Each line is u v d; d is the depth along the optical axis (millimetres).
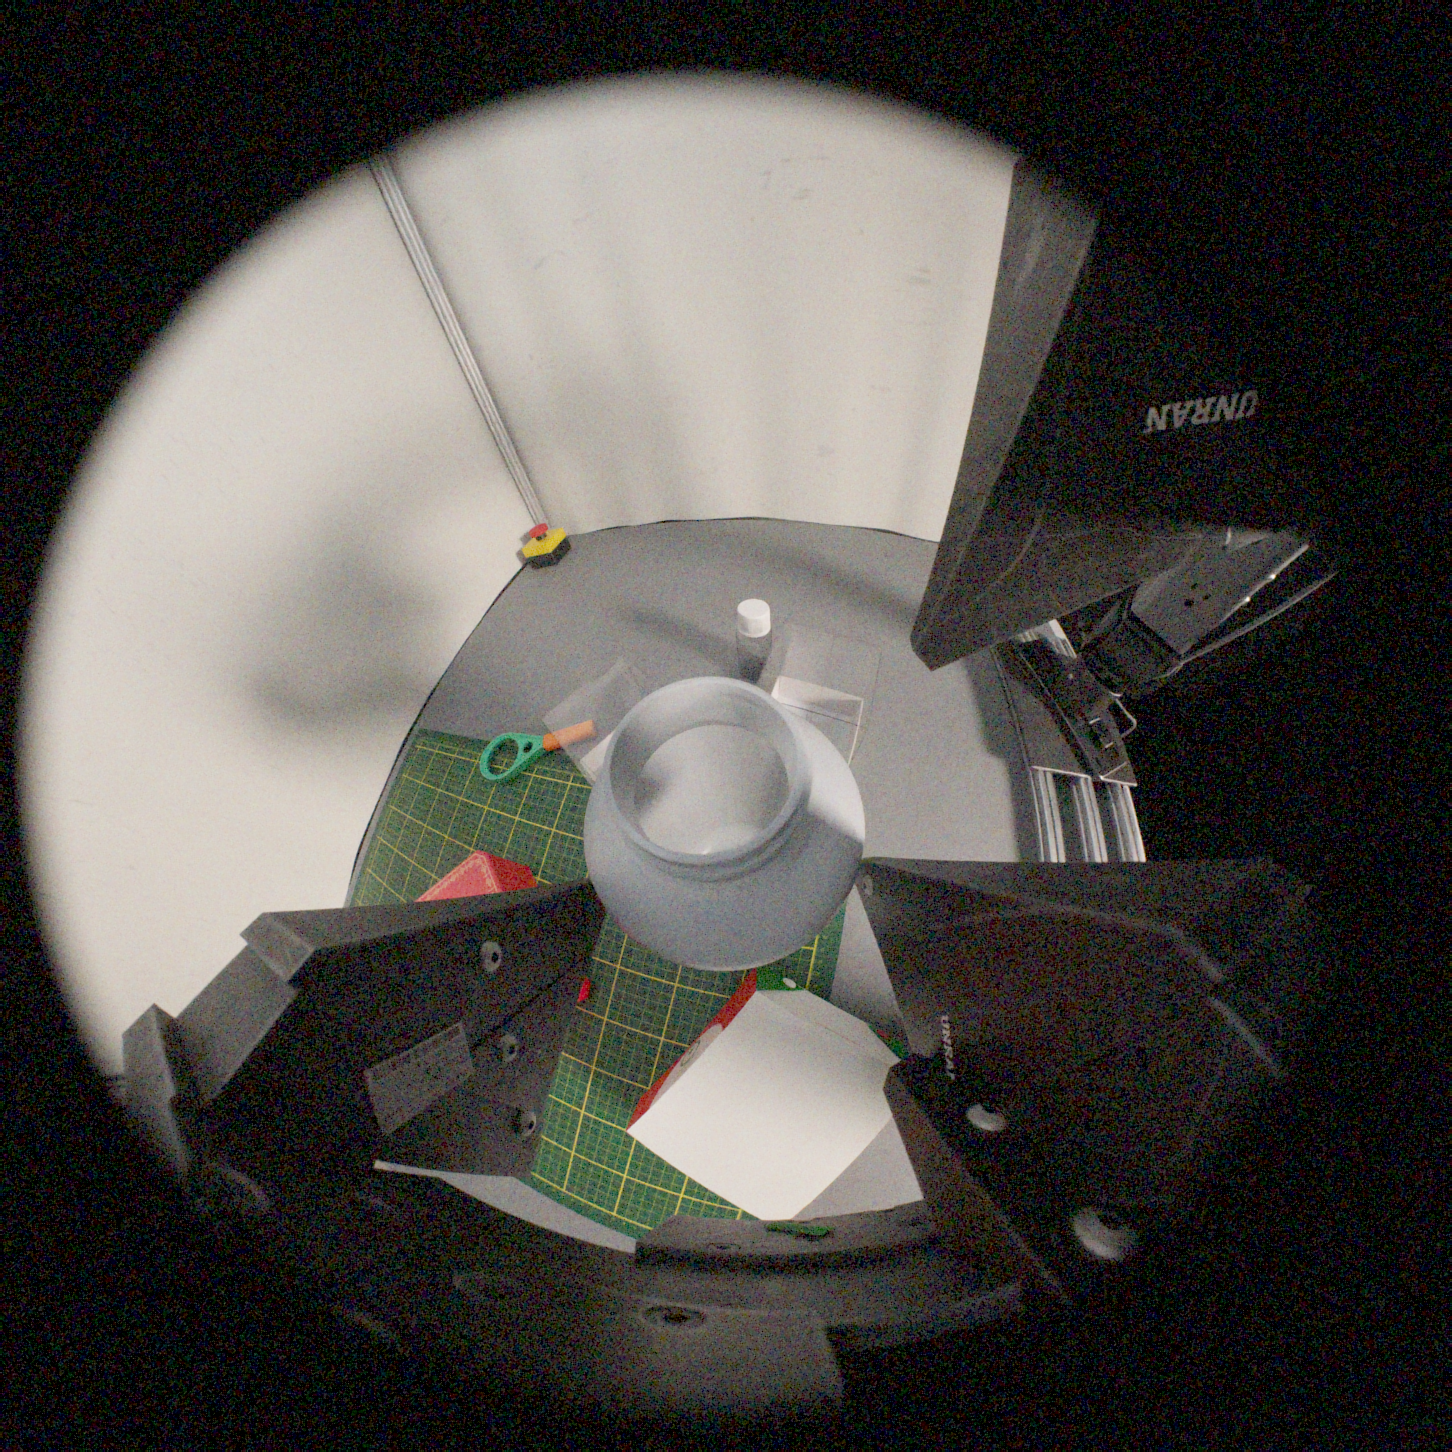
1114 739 208
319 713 267
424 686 439
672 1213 115
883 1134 131
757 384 314
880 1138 130
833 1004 197
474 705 411
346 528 237
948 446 298
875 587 399
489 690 419
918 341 189
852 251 116
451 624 465
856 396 287
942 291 122
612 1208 119
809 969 212
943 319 150
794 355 257
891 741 292
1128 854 163
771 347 255
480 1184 124
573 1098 177
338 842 301
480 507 448
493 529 497
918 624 65
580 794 314
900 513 438
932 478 354
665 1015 210
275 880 199
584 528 611
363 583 289
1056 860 184
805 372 276
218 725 142
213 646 125
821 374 272
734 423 381
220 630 129
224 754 151
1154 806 655
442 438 313
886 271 126
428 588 399
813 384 289
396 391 206
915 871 59
